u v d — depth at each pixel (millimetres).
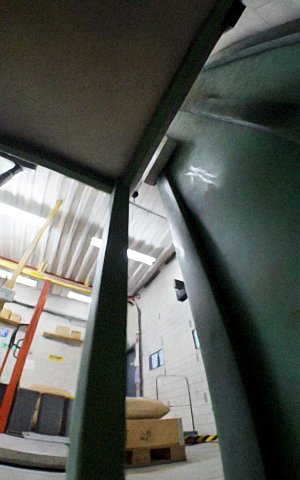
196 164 493
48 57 329
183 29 298
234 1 232
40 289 5556
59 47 318
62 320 5182
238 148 342
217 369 196
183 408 2287
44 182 3331
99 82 369
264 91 305
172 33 304
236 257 267
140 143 452
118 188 455
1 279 5151
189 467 810
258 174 275
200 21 284
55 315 5193
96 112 411
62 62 338
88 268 4901
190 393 2317
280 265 197
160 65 347
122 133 443
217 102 436
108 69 353
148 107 405
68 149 464
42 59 330
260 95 314
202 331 244
